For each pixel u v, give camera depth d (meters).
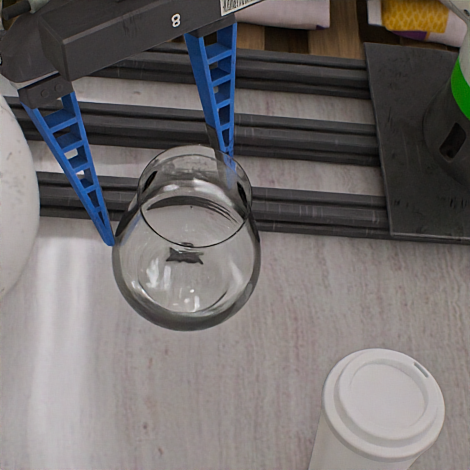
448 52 1.285
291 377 1.056
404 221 1.133
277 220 1.143
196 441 1.006
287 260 1.133
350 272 1.134
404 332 1.102
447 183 1.170
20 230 0.353
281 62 1.253
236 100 1.247
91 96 1.222
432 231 1.130
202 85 0.735
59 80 0.676
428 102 1.234
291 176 1.195
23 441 0.982
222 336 1.072
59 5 0.653
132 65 1.226
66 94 0.681
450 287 1.141
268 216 1.130
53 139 0.689
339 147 1.194
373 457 0.883
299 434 1.023
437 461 1.025
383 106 1.220
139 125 1.166
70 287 1.080
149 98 1.231
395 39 2.567
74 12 0.613
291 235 1.151
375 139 1.199
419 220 1.136
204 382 1.041
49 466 0.972
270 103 1.251
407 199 1.150
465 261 1.162
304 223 1.146
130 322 1.067
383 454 0.881
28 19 0.661
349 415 0.884
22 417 0.995
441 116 1.175
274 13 2.284
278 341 1.077
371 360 0.916
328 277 1.127
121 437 0.998
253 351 1.067
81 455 0.982
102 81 1.237
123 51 0.621
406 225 1.130
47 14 0.613
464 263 1.161
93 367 1.034
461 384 1.076
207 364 1.052
